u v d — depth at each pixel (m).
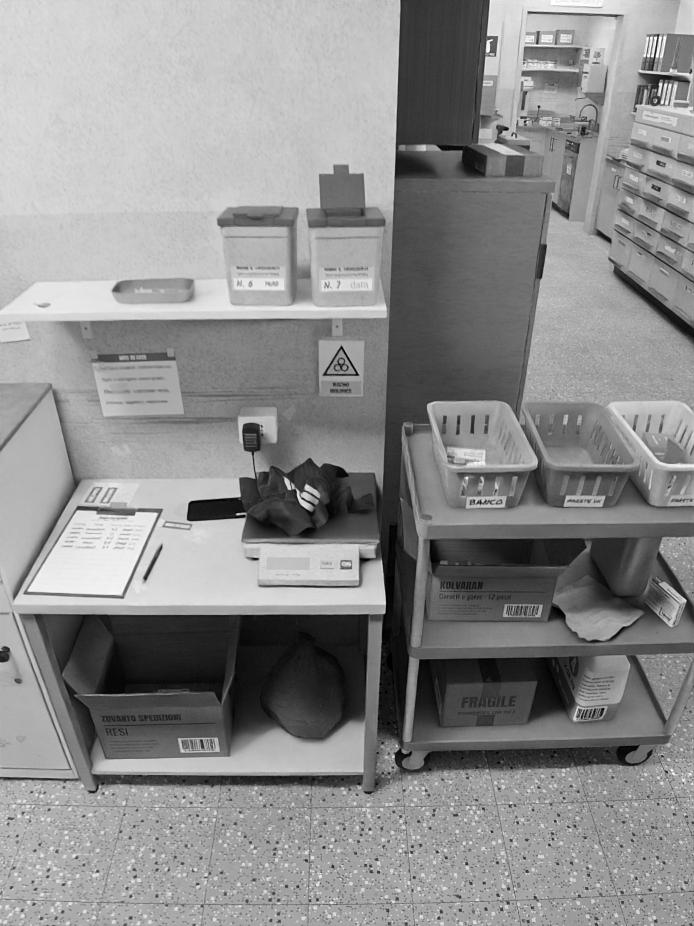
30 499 1.556
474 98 1.543
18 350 1.638
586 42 8.443
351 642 2.181
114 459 1.806
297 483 1.679
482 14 1.454
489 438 1.668
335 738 1.862
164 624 1.903
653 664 2.192
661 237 4.972
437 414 1.637
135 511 1.693
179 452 1.797
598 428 1.606
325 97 1.355
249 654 2.122
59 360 1.653
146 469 1.824
